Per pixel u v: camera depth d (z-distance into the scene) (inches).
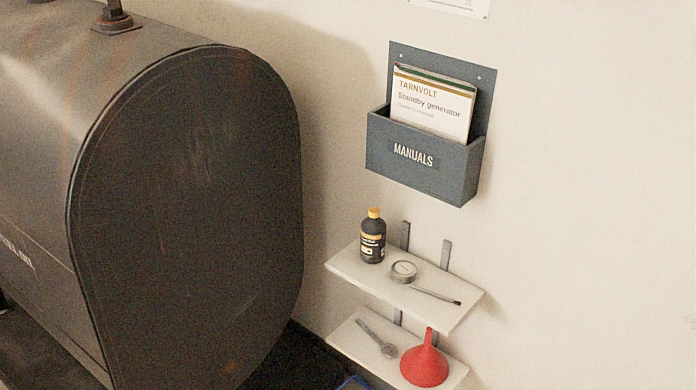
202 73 50.63
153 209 51.96
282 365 90.28
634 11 42.47
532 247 57.41
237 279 65.21
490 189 57.63
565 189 52.33
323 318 87.75
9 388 85.30
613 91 45.90
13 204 52.23
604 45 44.84
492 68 51.68
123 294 52.88
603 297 54.66
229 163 57.37
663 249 48.88
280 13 65.73
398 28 56.36
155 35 52.03
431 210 63.95
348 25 60.18
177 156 51.87
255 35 70.03
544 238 56.04
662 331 52.25
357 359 71.17
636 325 53.69
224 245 61.33
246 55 53.87
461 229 62.34
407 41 56.34
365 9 57.91
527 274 59.26
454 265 65.33
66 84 48.24
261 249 66.64
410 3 54.23
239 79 54.29
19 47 53.66
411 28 55.41
